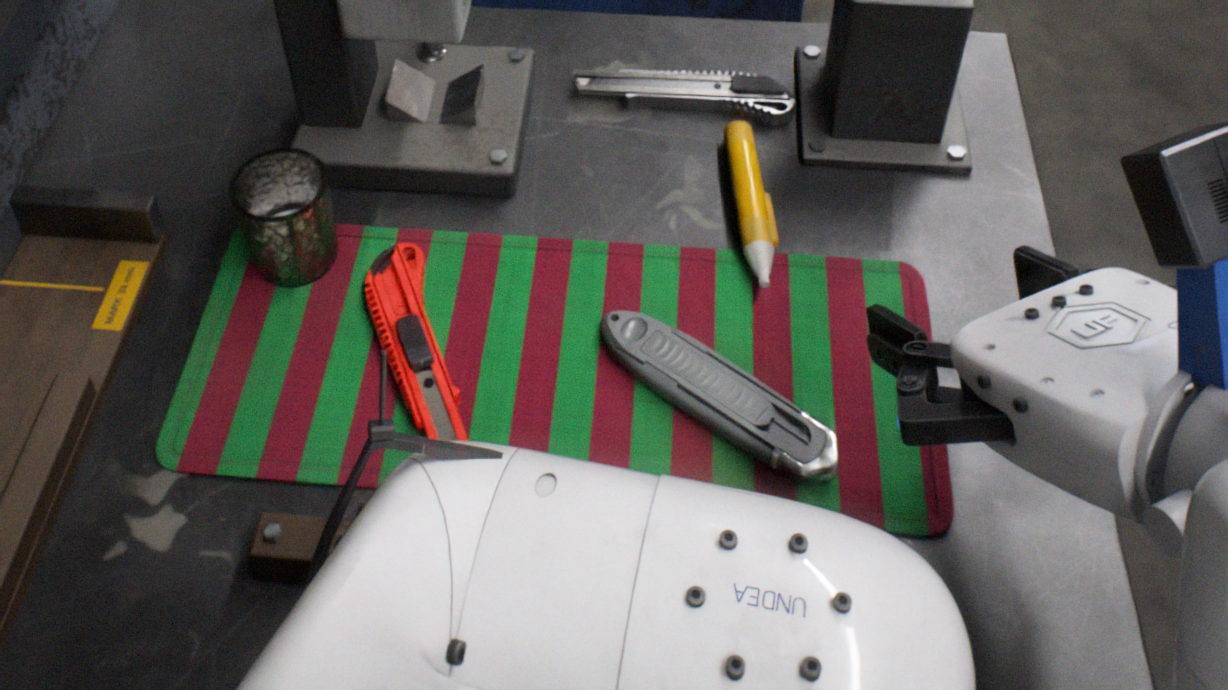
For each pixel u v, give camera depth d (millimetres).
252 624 655
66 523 697
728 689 319
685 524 349
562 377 753
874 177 863
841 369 752
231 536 690
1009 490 697
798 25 976
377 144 863
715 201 851
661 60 952
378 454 720
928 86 839
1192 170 455
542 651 328
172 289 810
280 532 660
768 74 938
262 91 939
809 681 318
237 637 650
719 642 324
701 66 946
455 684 285
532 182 868
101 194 810
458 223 843
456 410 725
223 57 966
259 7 1008
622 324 760
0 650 645
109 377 756
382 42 937
